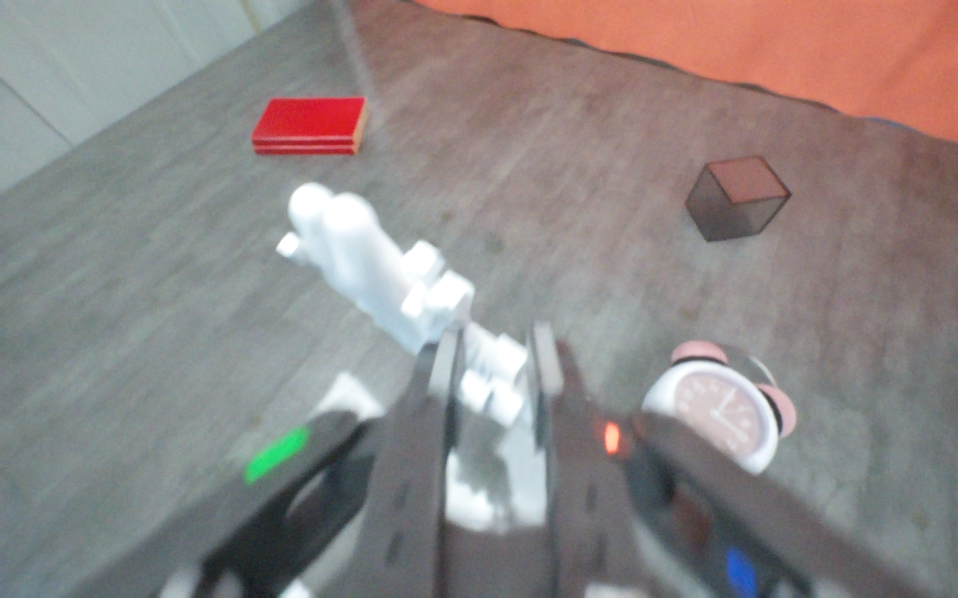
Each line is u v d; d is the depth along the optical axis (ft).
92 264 1.967
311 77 2.747
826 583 0.194
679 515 0.298
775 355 1.580
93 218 2.131
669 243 1.886
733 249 1.853
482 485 1.382
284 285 1.854
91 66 3.794
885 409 1.457
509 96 2.539
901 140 2.182
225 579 0.247
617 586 0.179
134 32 3.954
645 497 0.303
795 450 1.398
